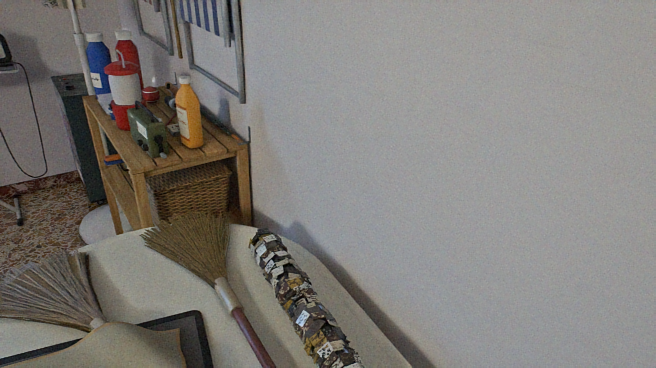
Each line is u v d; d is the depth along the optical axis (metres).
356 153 1.053
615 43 0.547
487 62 0.701
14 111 2.556
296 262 1.239
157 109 1.781
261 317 1.054
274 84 1.297
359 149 1.039
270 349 0.974
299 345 0.988
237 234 1.338
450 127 0.797
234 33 1.362
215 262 1.180
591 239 0.638
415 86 0.841
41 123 2.666
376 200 1.038
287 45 1.180
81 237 2.414
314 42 1.074
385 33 0.869
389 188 0.986
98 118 1.665
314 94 1.135
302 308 0.970
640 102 0.542
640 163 0.560
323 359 0.874
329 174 1.178
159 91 1.978
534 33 0.627
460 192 0.818
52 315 0.984
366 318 1.068
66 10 2.492
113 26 2.668
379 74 0.914
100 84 1.790
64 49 2.569
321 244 1.320
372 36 0.901
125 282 1.132
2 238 2.370
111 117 1.655
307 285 1.038
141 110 1.453
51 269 1.127
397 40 0.847
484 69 0.708
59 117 2.710
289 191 1.402
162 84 2.285
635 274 0.601
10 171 2.680
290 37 1.157
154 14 2.079
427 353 1.032
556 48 0.607
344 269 1.247
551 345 0.743
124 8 2.517
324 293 1.137
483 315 0.853
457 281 0.887
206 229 1.321
